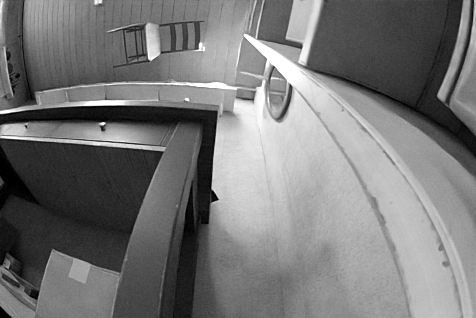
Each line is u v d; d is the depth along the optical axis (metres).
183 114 0.529
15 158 0.425
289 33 0.237
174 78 2.132
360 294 0.301
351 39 0.103
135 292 0.189
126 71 1.988
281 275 0.785
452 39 0.070
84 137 0.429
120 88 1.670
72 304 0.187
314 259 0.548
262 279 0.768
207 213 0.885
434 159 0.052
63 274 0.226
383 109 0.087
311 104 0.109
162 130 0.499
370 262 0.311
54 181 0.519
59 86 1.923
